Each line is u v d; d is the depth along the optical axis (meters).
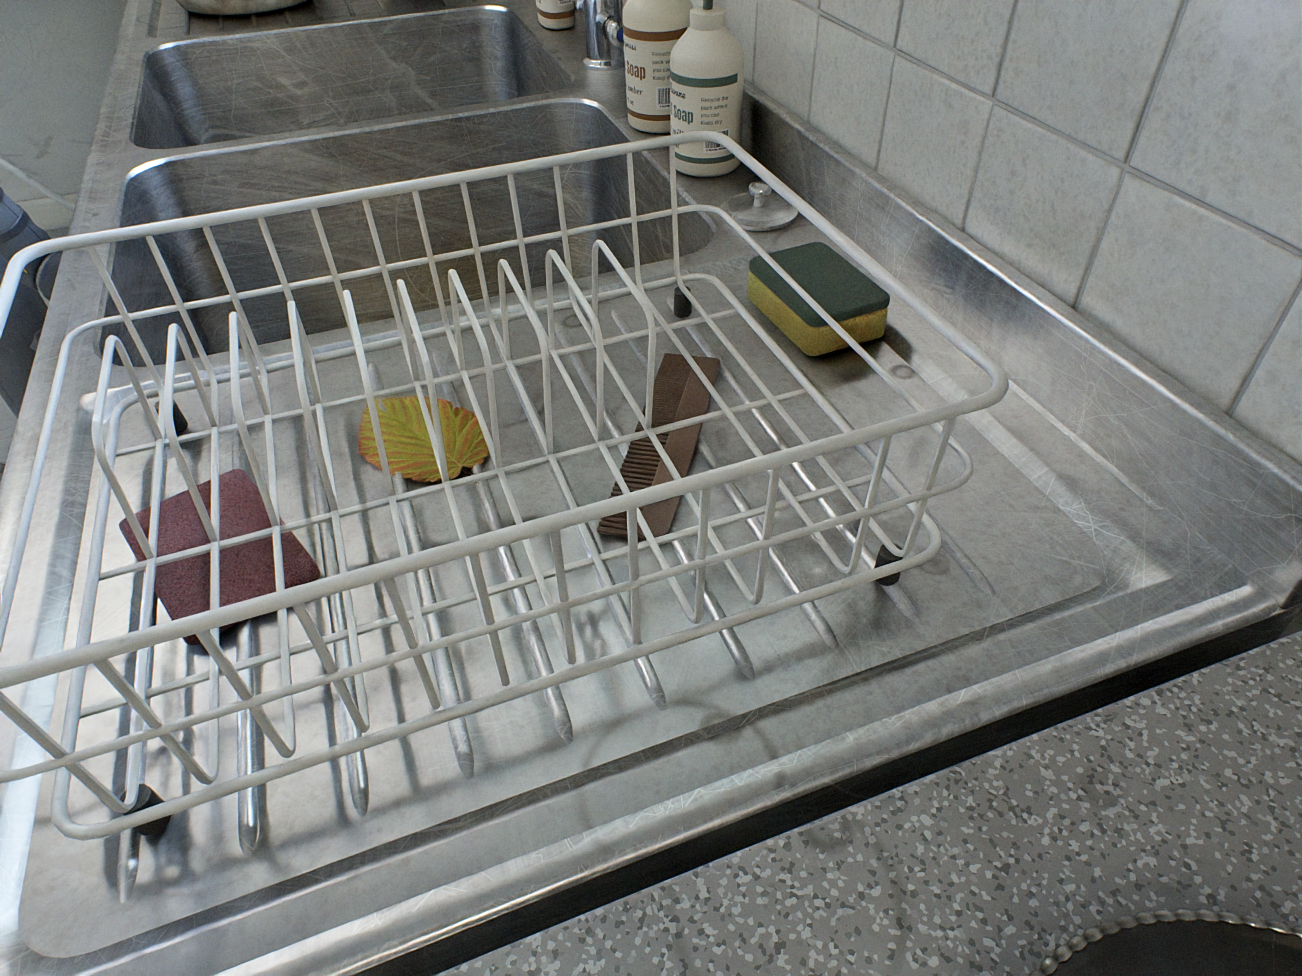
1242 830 0.330
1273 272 0.398
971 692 0.388
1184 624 0.411
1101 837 0.329
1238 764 0.349
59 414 0.562
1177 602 0.423
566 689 0.403
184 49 1.169
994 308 0.554
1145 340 0.473
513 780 0.370
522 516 0.489
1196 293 0.437
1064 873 0.319
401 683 0.408
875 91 0.644
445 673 0.408
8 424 1.803
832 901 0.314
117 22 2.528
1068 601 0.431
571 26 1.167
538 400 0.569
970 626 0.423
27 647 0.423
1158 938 0.288
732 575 0.419
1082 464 0.498
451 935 0.321
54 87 2.572
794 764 0.363
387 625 0.408
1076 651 0.403
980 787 0.344
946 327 0.391
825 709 0.384
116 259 0.730
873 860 0.324
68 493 0.506
